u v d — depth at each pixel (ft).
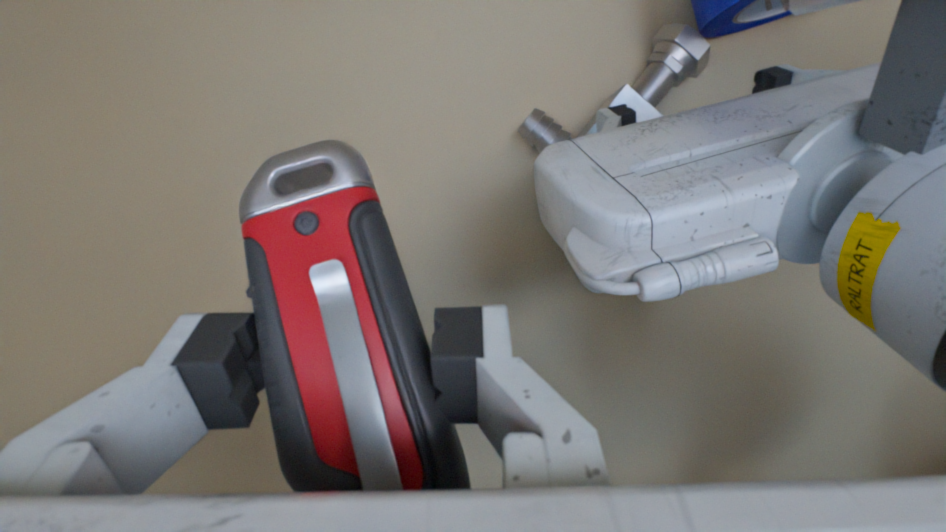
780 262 1.126
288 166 0.336
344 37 1.037
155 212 1.046
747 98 0.706
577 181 0.612
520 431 0.265
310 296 0.319
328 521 0.182
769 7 1.011
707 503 0.183
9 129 1.017
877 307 0.461
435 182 1.071
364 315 0.316
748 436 1.156
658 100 1.010
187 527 0.181
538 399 0.259
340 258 0.324
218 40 1.024
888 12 1.092
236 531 0.179
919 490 0.184
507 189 1.080
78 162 1.030
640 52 1.071
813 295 1.136
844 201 0.583
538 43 1.059
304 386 0.309
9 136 1.018
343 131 1.053
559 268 1.101
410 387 0.312
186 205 1.048
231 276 1.065
